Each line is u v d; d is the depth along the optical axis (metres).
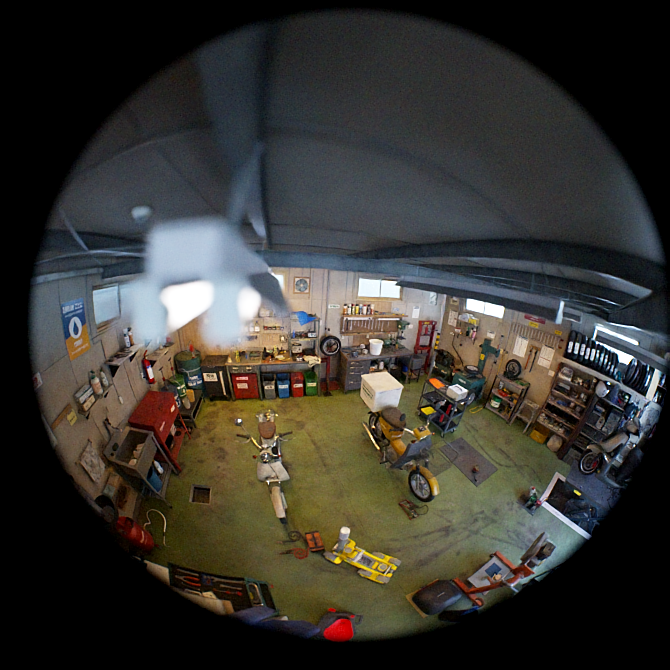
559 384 2.115
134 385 1.479
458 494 1.671
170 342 2.535
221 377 3.129
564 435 1.654
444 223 0.765
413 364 4.564
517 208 0.395
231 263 0.178
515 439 2.430
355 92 0.147
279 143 0.284
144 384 1.731
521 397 3.017
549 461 1.618
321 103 0.173
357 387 4.166
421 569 0.737
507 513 1.109
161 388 2.205
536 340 2.777
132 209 0.356
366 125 0.232
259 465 1.460
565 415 1.840
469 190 0.396
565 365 2.138
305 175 0.453
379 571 0.749
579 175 0.112
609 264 0.251
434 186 0.443
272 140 0.268
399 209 0.697
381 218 0.857
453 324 5.055
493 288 0.838
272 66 0.075
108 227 0.375
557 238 0.444
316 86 0.132
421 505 1.611
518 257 0.686
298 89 0.134
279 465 1.528
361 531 1.307
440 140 0.237
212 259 0.126
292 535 1.168
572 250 0.414
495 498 1.422
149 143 0.118
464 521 1.238
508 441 2.433
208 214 0.702
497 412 3.213
